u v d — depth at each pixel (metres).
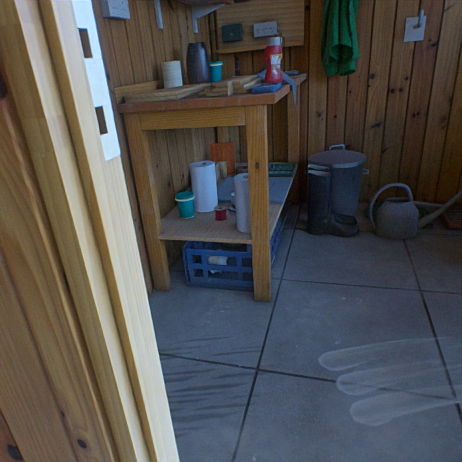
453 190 2.426
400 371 1.241
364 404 1.136
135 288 0.469
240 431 1.099
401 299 1.589
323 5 2.100
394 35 2.169
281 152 2.649
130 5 1.531
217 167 2.337
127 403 0.464
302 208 2.622
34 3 0.294
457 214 2.192
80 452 0.508
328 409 1.134
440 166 2.395
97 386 0.448
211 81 2.088
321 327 1.474
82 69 0.334
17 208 0.349
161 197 1.892
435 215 2.026
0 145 0.324
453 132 2.288
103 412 0.465
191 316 1.615
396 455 0.989
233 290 1.768
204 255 1.732
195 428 1.116
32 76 0.299
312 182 2.096
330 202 2.144
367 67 2.276
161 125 1.451
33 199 0.341
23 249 0.371
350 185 2.299
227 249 2.130
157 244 1.702
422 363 1.263
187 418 1.150
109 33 1.404
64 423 0.517
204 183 1.824
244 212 1.580
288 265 1.931
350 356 1.321
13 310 0.437
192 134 2.252
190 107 1.367
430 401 1.127
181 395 1.233
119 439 0.487
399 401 1.137
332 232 2.185
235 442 1.065
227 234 1.621
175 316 1.625
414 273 1.766
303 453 1.017
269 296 1.643
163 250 1.733
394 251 1.961
